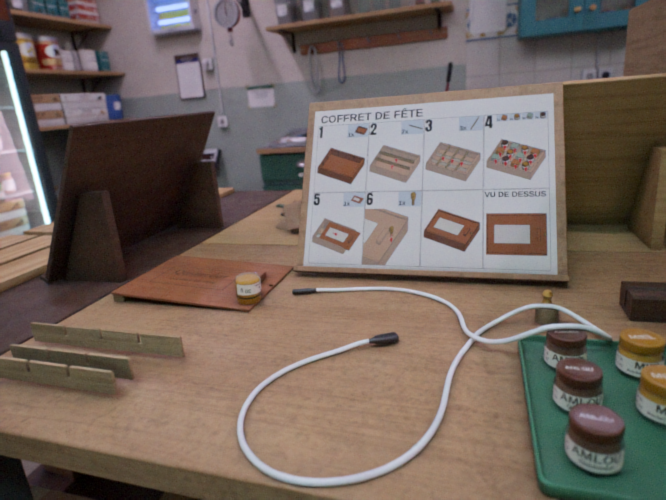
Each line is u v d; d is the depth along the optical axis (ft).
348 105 2.858
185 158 3.768
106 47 12.065
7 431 1.576
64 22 10.596
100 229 2.806
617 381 1.538
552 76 9.167
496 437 1.358
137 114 12.366
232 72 11.203
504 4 9.047
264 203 4.824
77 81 12.106
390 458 1.314
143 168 3.296
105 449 1.448
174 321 2.289
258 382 1.727
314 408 1.554
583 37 8.824
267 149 9.362
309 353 1.894
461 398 1.541
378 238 2.630
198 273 2.799
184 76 11.554
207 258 3.052
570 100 2.616
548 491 1.137
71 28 11.355
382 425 1.447
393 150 2.707
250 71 11.058
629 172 2.847
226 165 11.989
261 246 3.375
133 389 1.751
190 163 3.882
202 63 11.034
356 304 2.303
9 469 1.945
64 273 3.041
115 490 3.823
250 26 10.745
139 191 3.386
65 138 11.767
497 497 1.160
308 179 2.843
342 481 1.230
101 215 2.772
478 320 2.043
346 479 1.232
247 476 1.294
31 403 1.718
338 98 10.604
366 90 10.362
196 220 4.038
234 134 11.665
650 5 3.476
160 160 3.447
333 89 10.579
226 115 11.581
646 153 2.735
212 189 3.898
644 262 2.508
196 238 3.732
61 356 1.849
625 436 1.302
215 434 1.471
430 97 2.703
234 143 11.738
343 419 1.489
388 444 1.367
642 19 3.645
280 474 1.266
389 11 8.956
